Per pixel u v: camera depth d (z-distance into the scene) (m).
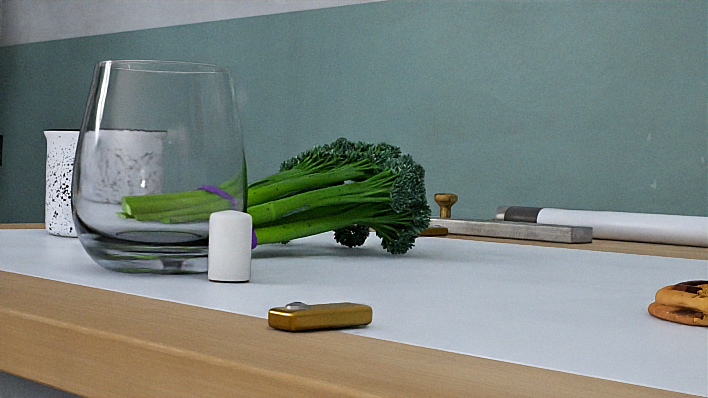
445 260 0.748
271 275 0.604
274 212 0.723
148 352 0.361
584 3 1.149
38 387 0.455
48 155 0.865
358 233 0.828
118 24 1.766
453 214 1.271
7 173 2.017
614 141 1.122
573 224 1.066
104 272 0.589
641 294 0.565
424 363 0.338
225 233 0.554
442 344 0.379
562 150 1.166
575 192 1.154
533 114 1.193
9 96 2.015
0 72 2.040
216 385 0.335
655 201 1.089
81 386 0.390
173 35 1.658
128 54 1.742
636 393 0.300
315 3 1.440
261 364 0.327
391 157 0.776
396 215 0.762
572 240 0.971
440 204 1.081
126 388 0.370
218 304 0.469
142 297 0.481
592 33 1.141
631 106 1.109
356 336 0.388
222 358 0.336
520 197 1.204
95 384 0.383
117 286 0.525
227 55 1.566
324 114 1.424
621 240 1.038
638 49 1.103
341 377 0.310
